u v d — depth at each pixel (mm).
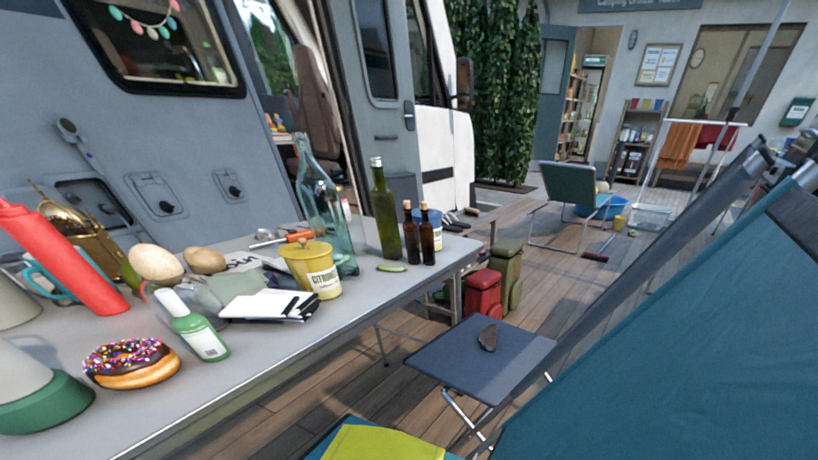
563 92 5917
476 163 5201
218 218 1700
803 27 4399
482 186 5246
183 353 487
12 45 1037
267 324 559
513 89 4283
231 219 1753
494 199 4647
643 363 250
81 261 504
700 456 140
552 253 3013
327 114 3105
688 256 3133
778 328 148
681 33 4878
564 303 2242
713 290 227
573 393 358
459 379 879
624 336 331
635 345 289
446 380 874
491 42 4052
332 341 584
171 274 460
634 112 5705
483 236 3305
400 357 1680
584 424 274
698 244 3450
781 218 207
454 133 3294
